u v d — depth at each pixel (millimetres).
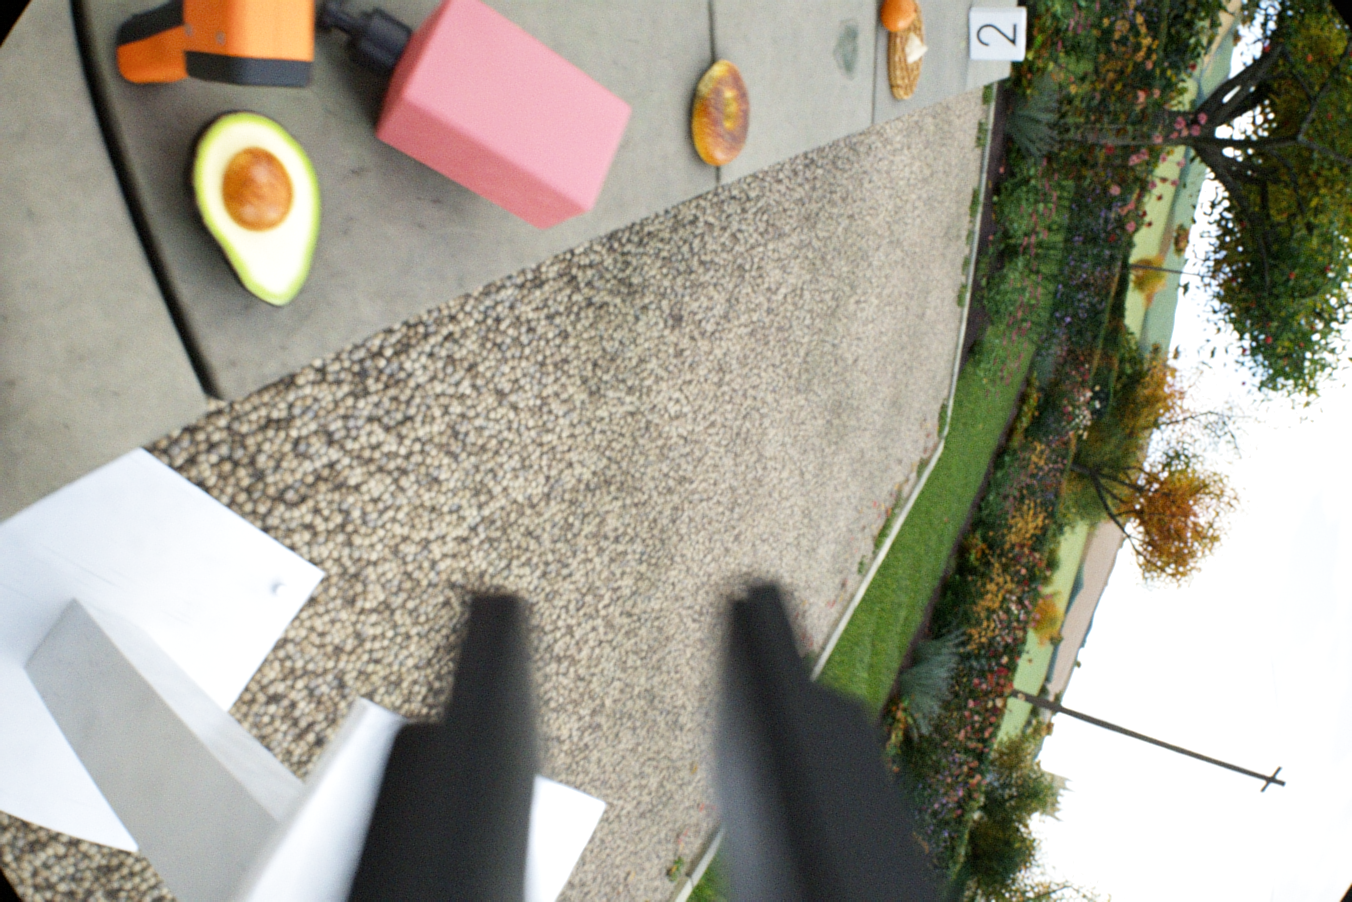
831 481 3080
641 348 1526
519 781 57
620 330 1442
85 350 302
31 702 645
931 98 1409
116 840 752
